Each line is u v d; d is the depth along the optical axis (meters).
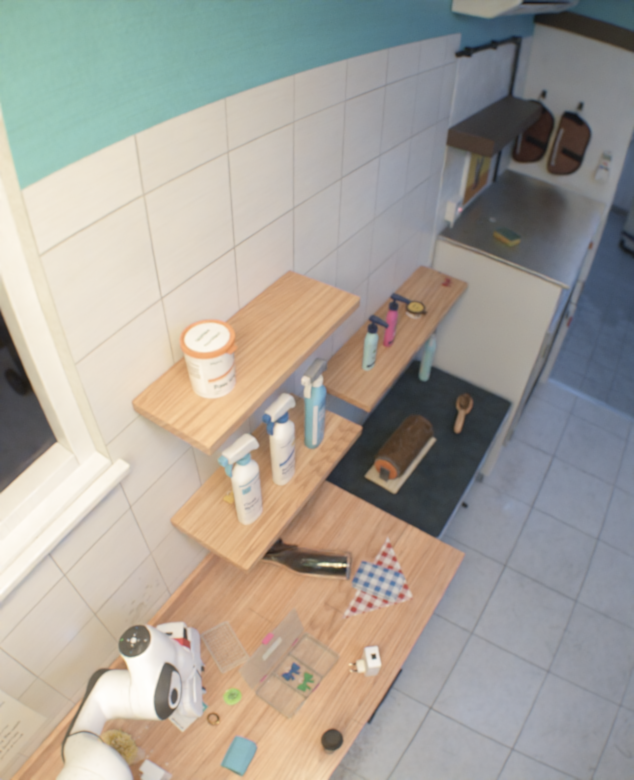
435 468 2.011
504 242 2.070
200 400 0.985
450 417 2.180
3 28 0.458
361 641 1.437
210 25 0.715
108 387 0.917
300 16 0.867
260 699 1.321
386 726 2.062
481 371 2.395
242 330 1.116
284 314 1.153
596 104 2.169
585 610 2.395
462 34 1.483
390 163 1.472
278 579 1.558
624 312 4.011
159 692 0.900
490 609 2.417
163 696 0.900
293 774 1.190
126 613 1.279
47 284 0.710
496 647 2.291
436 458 2.041
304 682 1.343
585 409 3.281
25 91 0.532
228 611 1.486
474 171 2.123
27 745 1.088
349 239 1.467
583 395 3.359
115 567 1.159
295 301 1.184
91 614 1.144
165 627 1.096
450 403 2.229
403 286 1.972
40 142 0.590
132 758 1.165
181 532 1.361
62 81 0.568
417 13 1.199
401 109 1.378
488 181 2.431
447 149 1.795
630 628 2.316
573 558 2.588
